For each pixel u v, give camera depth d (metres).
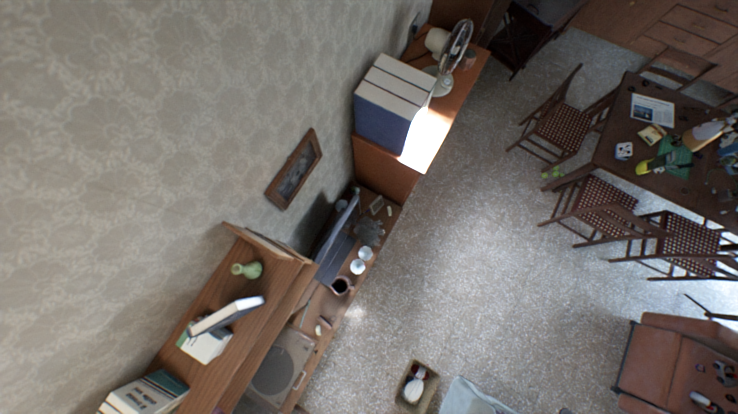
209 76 0.533
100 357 0.648
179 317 0.877
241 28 0.544
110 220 0.497
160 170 0.540
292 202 1.262
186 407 0.821
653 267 2.262
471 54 1.583
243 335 0.874
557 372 2.258
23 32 0.297
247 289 0.912
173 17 0.423
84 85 0.367
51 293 0.467
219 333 0.824
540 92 2.984
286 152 0.969
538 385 2.232
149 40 0.409
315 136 1.073
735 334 1.772
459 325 2.352
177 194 0.610
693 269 2.036
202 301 0.902
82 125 0.387
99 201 0.462
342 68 1.036
